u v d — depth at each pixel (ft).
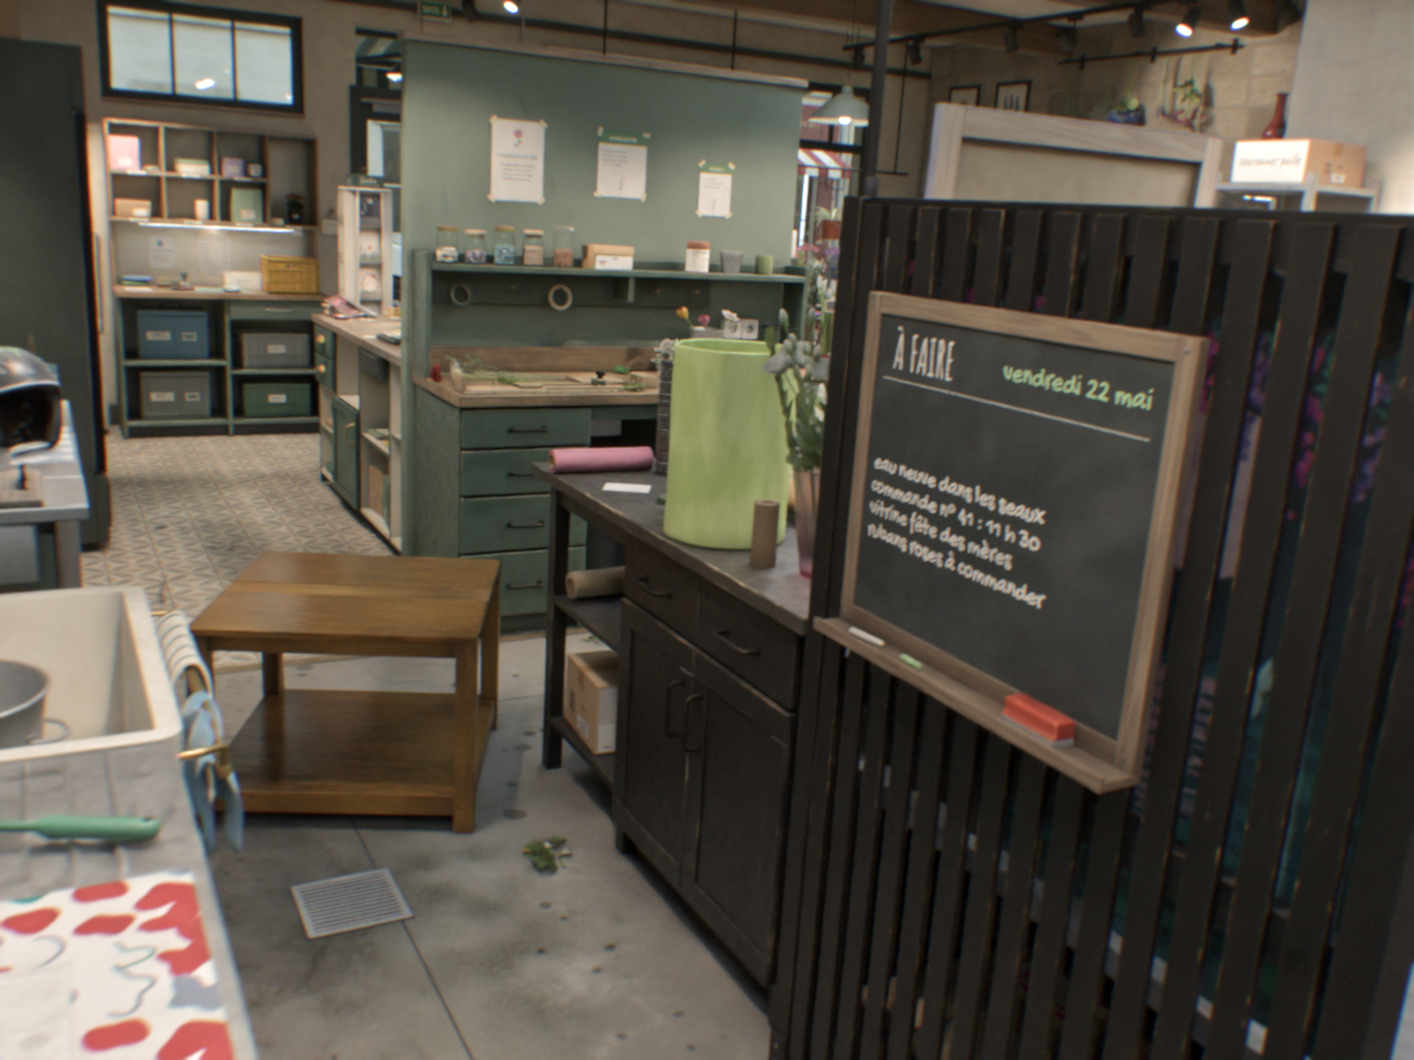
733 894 8.269
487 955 8.623
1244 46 25.016
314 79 26.411
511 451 14.348
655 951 8.792
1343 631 4.359
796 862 7.224
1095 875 5.129
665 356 16.063
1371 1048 4.125
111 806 4.353
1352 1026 4.122
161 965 3.495
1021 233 5.272
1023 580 5.313
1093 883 5.142
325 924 8.848
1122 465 4.784
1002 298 5.809
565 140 15.796
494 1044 7.719
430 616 10.280
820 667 6.878
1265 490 4.297
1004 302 5.796
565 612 11.177
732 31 30.633
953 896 5.968
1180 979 4.767
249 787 10.117
